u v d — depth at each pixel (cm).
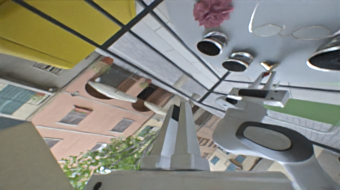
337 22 19.9
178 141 9.3
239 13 25.9
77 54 123.9
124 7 118.8
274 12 22.7
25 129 104.7
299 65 32.6
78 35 65.7
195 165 7.0
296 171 24.3
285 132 20.7
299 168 24.4
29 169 75.6
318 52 21.8
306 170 23.6
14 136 94.9
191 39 43.4
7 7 60.1
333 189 20.3
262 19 24.9
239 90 33.9
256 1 22.2
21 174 71.8
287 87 92.8
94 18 102.6
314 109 64.7
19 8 62.2
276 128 21.9
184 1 29.2
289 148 19.1
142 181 6.7
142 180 6.8
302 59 30.2
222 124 29.8
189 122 11.5
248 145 23.5
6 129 99.3
